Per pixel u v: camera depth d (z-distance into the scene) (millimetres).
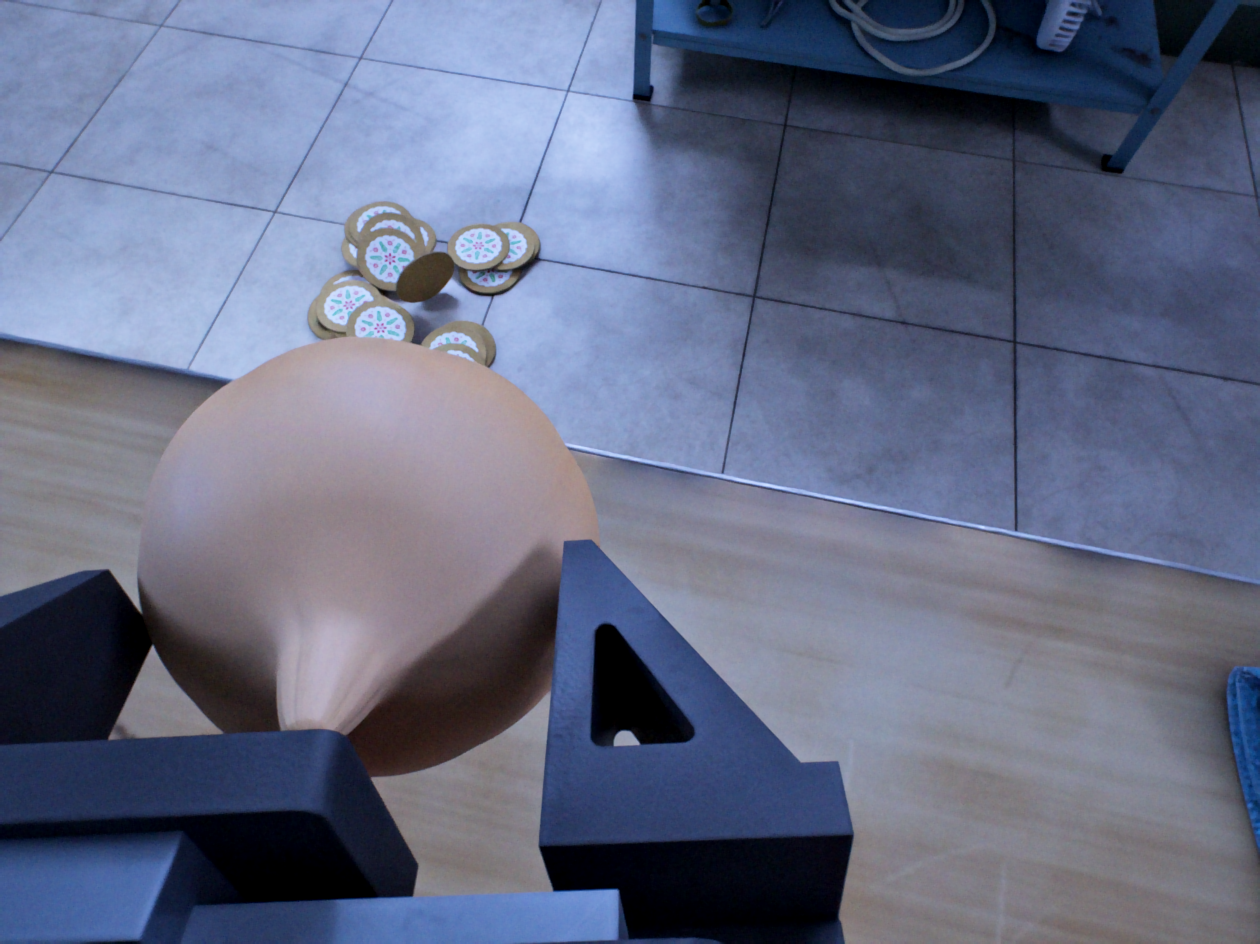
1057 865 268
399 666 114
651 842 87
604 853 88
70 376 351
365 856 74
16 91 1536
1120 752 284
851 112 1536
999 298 1334
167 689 291
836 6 1435
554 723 98
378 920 67
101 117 1507
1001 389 1253
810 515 324
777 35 1417
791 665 297
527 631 126
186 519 117
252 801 67
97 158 1459
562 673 104
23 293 1318
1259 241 1396
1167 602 309
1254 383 1264
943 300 1331
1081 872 267
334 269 1348
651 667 103
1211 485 1180
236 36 1617
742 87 1565
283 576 113
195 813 66
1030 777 280
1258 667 298
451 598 118
